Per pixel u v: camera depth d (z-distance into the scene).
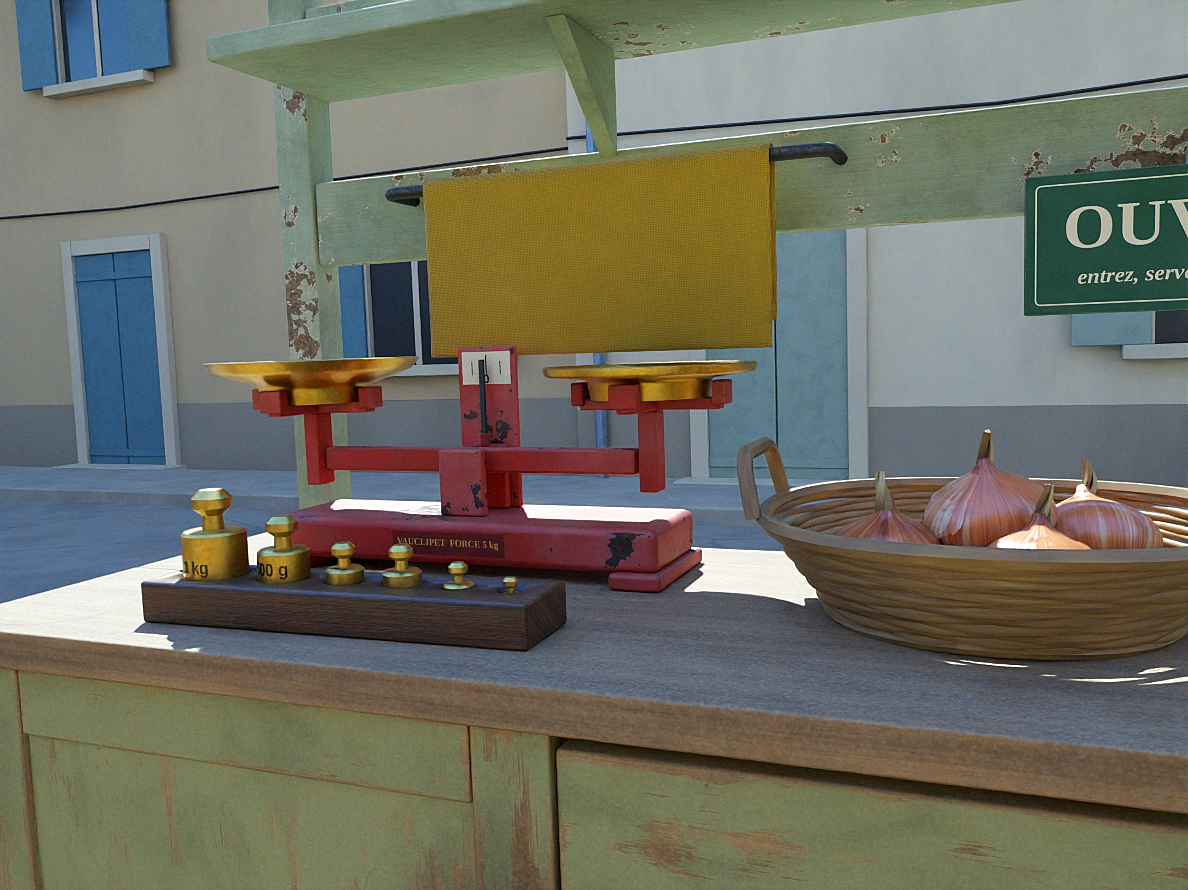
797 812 0.553
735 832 0.568
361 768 0.662
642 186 0.904
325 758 0.672
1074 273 0.803
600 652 0.653
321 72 1.013
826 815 0.547
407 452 0.937
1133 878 0.493
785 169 0.920
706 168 0.880
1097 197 0.792
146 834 0.749
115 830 0.760
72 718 0.758
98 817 0.766
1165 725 0.501
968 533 0.685
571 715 0.584
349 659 0.656
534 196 0.944
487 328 0.976
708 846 0.575
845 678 0.587
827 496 0.841
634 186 0.907
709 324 0.895
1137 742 0.482
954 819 0.522
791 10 0.872
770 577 0.844
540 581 0.718
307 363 0.880
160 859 0.746
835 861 0.548
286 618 0.720
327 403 0.935
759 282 0.875
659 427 0.849
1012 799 0.519
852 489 0.852
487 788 0.627
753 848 0.565
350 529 0.913
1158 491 0.765
